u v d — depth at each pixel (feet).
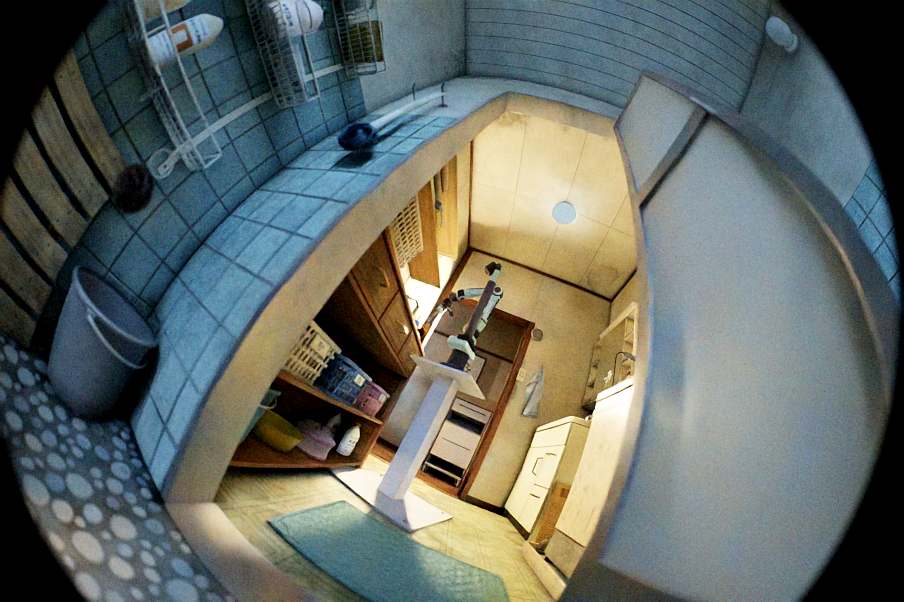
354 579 0.983
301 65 1.191
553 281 8.772
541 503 3.472
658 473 0.587
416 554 1.707
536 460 4.649
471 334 4.224
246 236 1.433
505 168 6.324
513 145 5.634
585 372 7.028
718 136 0.627
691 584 0.186
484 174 6.791
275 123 1.619
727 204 0.608
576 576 0.557
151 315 1.153
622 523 0.591
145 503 0.421
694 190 0.871
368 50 1.639
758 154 0.368
